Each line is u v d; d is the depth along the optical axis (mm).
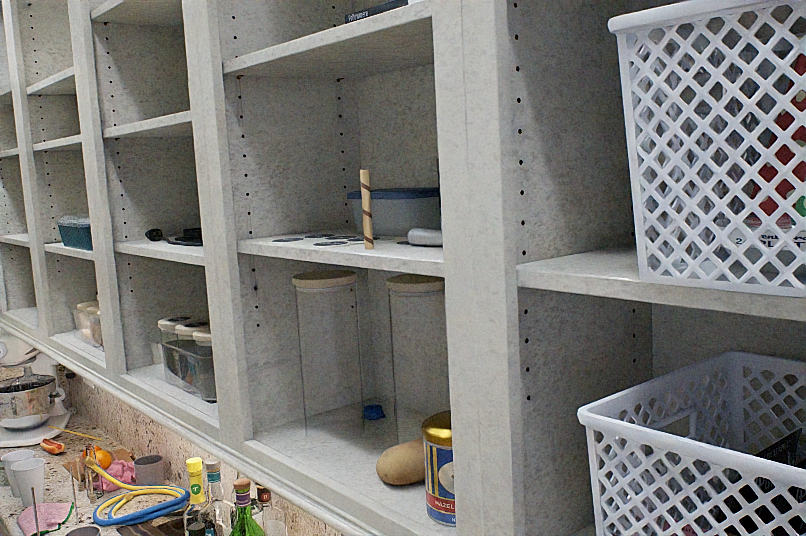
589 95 863
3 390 2948
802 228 537
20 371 3086
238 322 1252
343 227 1402
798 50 517
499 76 733
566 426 879
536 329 833
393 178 1349
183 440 2268
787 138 534
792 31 797
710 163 582
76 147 2091
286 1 1295
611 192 902
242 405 1267
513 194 757
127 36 1728
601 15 867
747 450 831
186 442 2251
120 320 1738
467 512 847
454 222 804
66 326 2271
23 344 2767
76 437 2856
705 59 570
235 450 1301
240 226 1271
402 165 1325
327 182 1373
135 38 1740
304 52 1036
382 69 1271
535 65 803
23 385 2998
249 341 1296
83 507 2239
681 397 773
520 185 801
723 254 742
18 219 2723
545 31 809
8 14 2114
